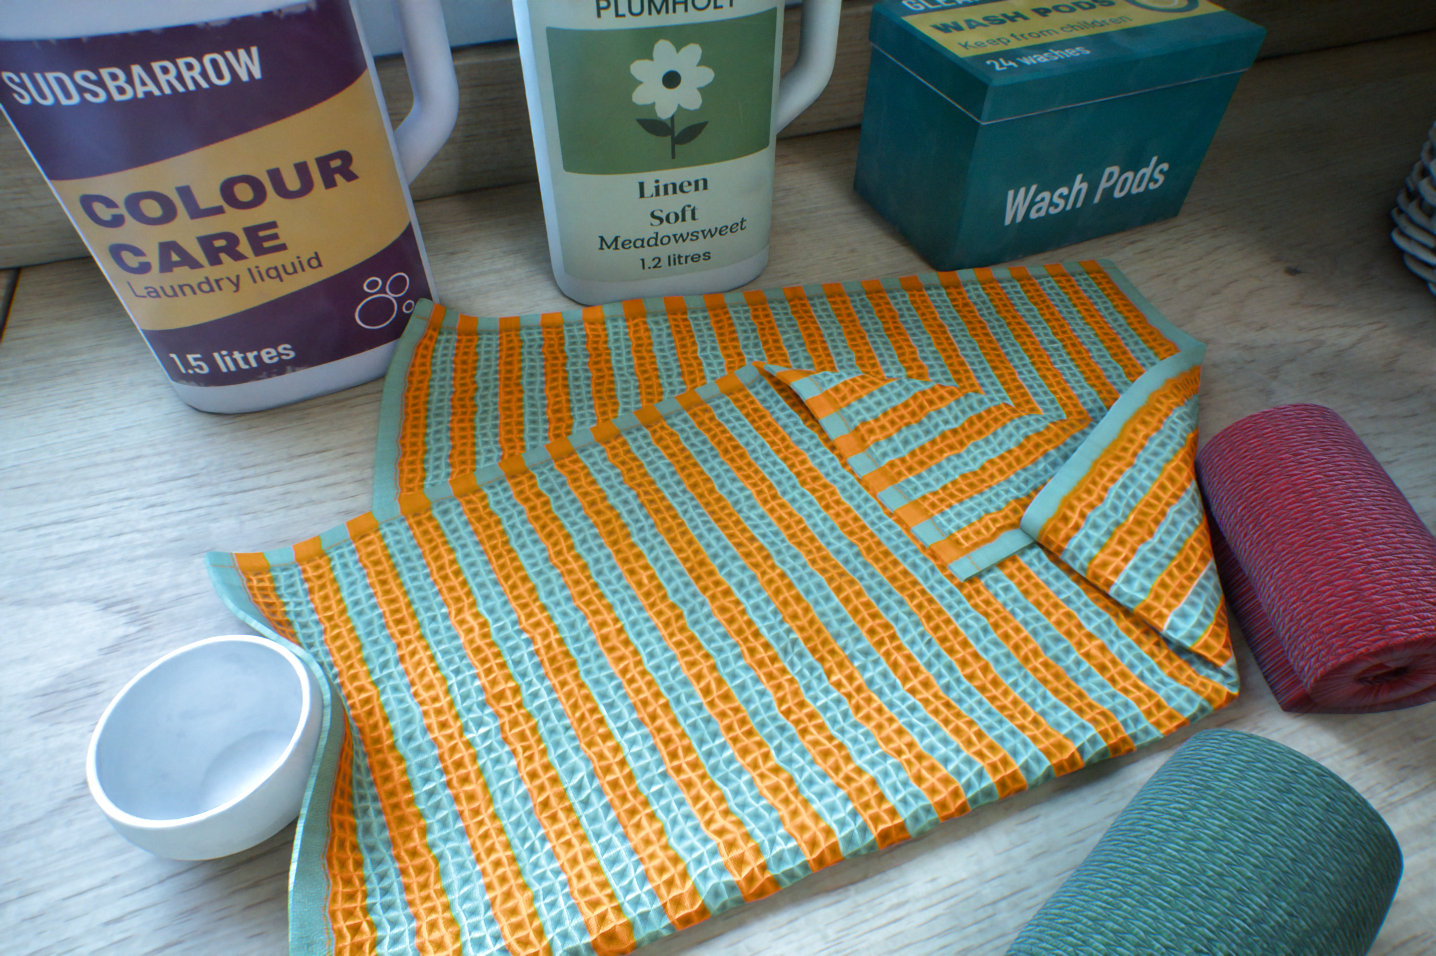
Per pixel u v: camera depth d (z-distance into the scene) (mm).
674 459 359
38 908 242
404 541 327
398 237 361
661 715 281
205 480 352
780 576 318
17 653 297
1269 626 299
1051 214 457
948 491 347
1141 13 438
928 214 454
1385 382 409
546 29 336
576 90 351
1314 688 270
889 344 417
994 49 402
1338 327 438
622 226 398
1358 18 671
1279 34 652
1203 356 381
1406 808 270
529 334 416
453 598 310
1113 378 403
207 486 350
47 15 257
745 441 367
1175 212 501
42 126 279
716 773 268
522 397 385
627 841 252
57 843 254
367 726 276
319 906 223
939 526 335
